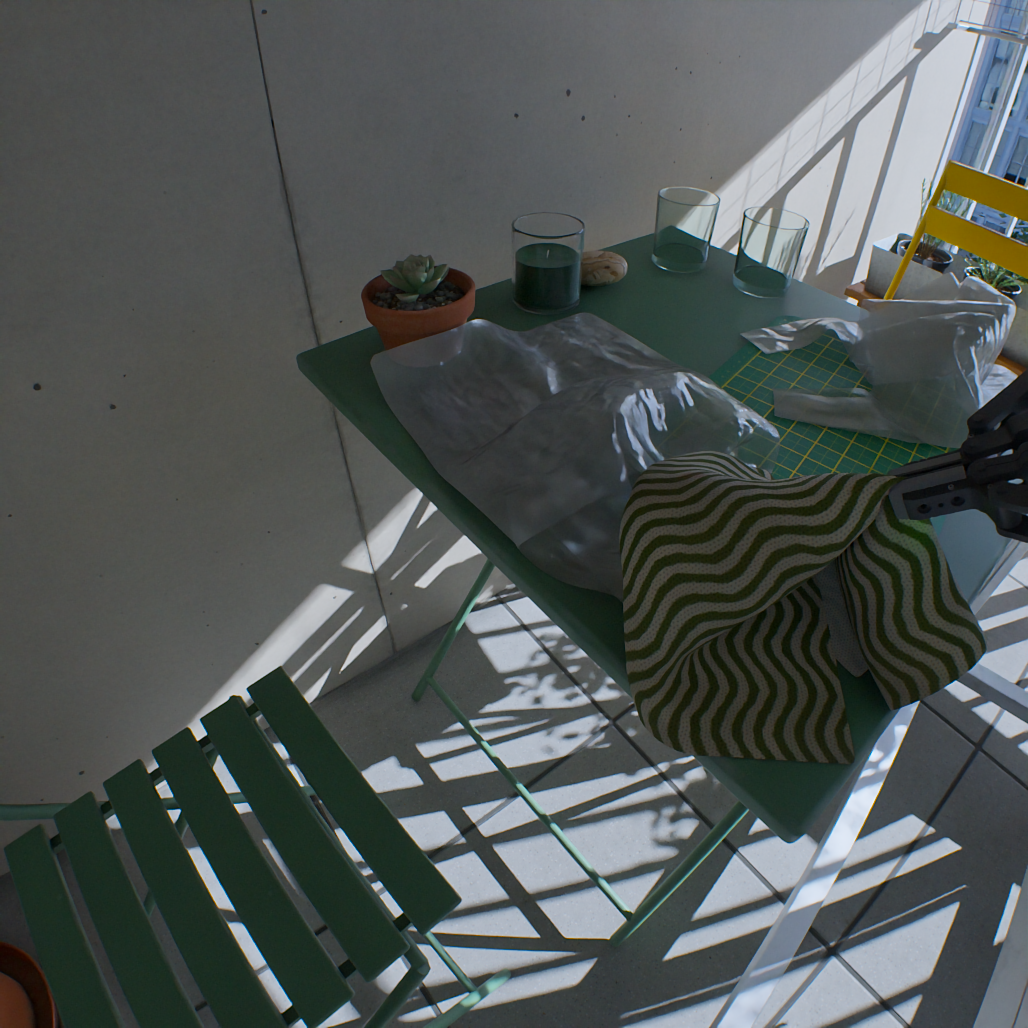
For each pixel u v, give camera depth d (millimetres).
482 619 1231
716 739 320
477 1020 736
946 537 428
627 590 341
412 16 546
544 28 634
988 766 973
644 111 792
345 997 419
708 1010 739
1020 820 896
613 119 770
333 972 432
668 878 762
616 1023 732
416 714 1079
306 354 612
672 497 345
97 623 714
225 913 824
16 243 451
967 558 412
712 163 935
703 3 736
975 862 855
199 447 680
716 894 854
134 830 504
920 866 861
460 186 697
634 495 361
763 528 311
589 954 799
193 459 683
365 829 518
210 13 443
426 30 562
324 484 830
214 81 479
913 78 1157
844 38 947
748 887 859
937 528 430
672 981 769
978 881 833
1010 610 1223
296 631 960
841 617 376
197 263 565
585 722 1069
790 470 477
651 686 325
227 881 478
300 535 854
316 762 562
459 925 828
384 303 563
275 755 589
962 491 262
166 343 589
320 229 625
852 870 866
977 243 919
